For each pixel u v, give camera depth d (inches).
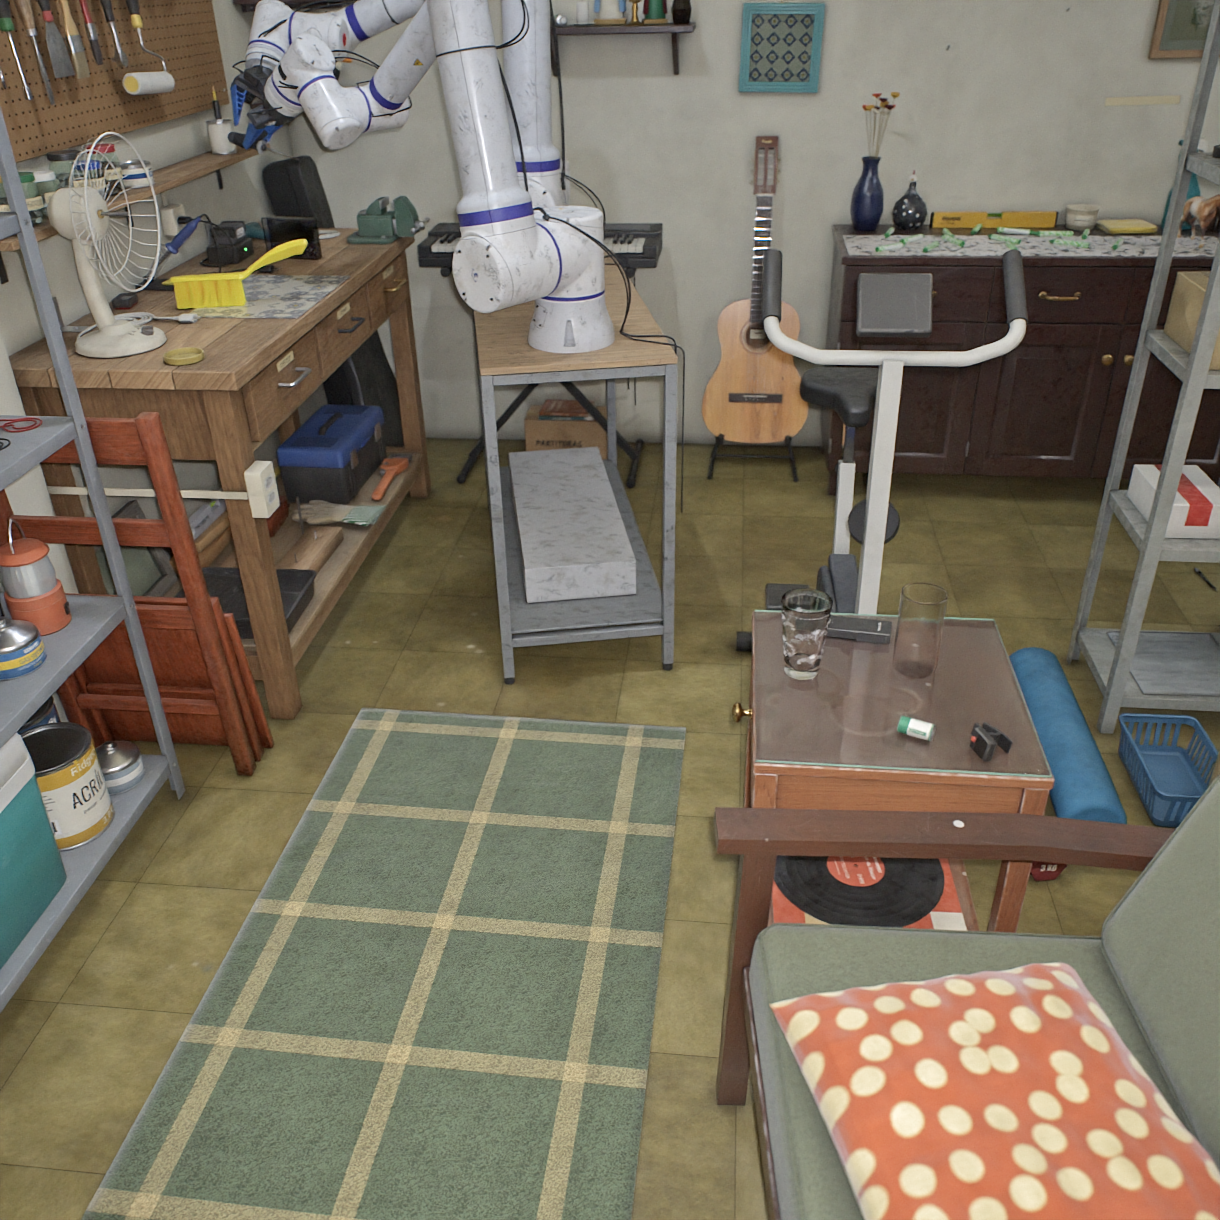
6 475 71.87
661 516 143.55
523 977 78.52
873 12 134.37
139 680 98.56
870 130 136.92
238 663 95.82
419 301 158.89
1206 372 84.44
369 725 105.07
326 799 95.83
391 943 81.53
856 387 94.42
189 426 92.56
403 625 121.18
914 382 137.72
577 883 86.42
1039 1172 42.85
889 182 143.77
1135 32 132.30
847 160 143.02
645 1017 75.31
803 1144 48.59
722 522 141.62
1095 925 81.73
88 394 92.15
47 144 95.92
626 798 95.08
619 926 82.47
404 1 110.36
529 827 92.15
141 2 109.89
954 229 142.46
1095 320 131.45
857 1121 45.64
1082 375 135.10
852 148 142.24
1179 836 54.77
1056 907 83.35
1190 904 52.61
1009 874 64.94
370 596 126.94
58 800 83.19
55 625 82.68
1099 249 131.06
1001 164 141.18
